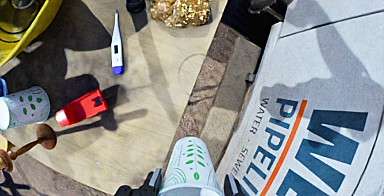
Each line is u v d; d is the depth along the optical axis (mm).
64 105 276
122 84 295
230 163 582
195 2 269
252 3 928
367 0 203
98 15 270
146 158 318
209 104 1168
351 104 231
